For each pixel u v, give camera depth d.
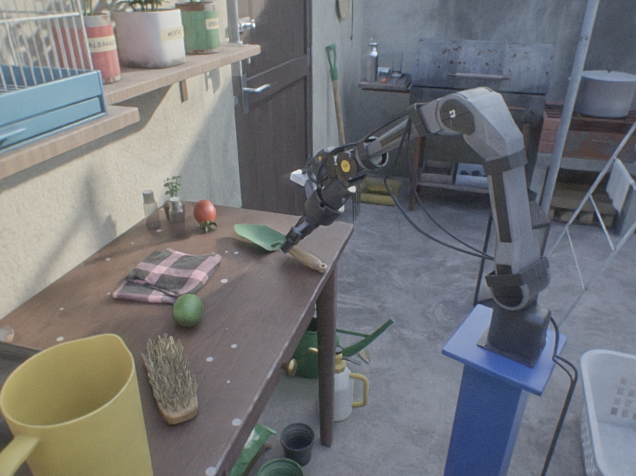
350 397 1.715
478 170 3.324
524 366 0.803
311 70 2.517
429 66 2.817
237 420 0.737
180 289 1.019
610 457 1.612
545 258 0.790
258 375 0.819
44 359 0.544
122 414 0.499
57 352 0.552
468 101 0.718
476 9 3.160
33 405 0.542
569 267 2.659
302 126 2.567
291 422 1.738
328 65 2.786
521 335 0.803
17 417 0.512
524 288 0.749
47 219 1.033
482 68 2.743
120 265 1.123
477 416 0.891
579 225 3.102
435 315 2.283
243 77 1.799
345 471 1.569
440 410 1.789
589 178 3.419
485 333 0.870
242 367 0.836
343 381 1.674
